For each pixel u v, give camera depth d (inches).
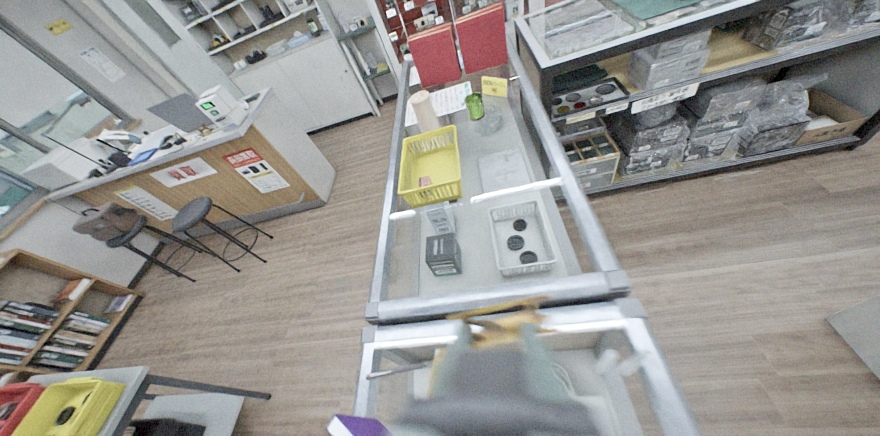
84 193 96.13
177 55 133.74
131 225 82.18
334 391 59.76
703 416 40.65
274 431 58.73
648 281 53.37
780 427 37.81
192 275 100.99
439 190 34.00
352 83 119.00
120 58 117.95
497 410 3.34
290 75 116.38
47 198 89.45
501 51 46.39
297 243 93.08
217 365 73.58
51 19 100.25
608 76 53.01
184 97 71.26
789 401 38.92
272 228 102.72
